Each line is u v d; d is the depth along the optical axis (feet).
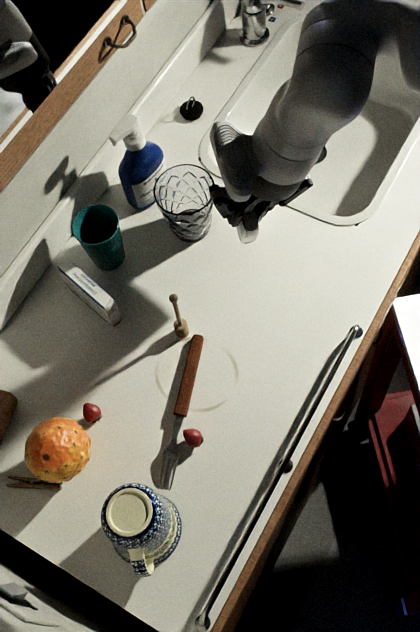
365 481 5.714
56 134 2.407
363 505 5.633
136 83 3.581
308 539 5.559
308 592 5.390
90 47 2.369
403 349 3.805
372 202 3.520
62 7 2.143
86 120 3.325
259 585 4.748
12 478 3.035
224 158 2.439
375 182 4.041
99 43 2.404
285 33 4.074
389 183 3.562
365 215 3.490
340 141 4.188
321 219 3.502
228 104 3.870
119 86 3.453
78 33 2.264
